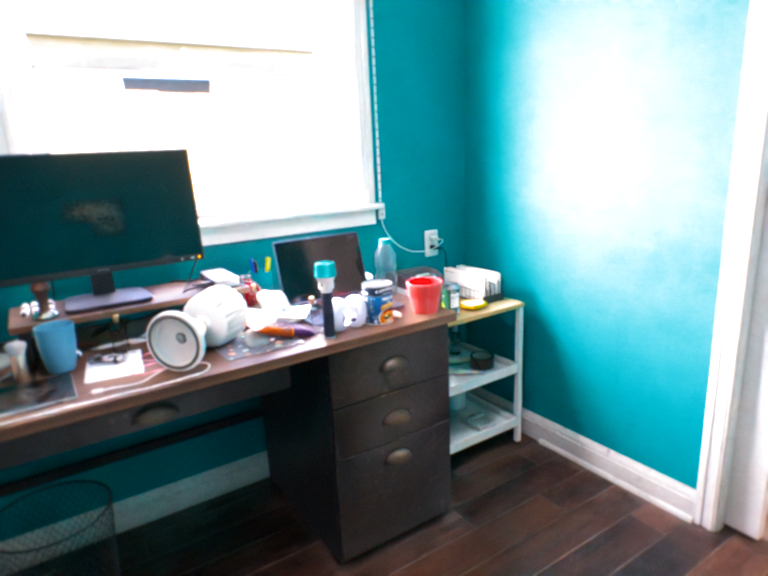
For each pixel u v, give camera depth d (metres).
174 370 1.282
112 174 1.449
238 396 1.335
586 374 2.055
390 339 1.563
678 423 1.778
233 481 2.056
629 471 1.953
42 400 1.140
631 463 1.948
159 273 1.783
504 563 1.642
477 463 2.166
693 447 1.749
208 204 1.901
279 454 1.955
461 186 2.424
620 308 1.883
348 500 1.587
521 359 2.200
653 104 1.663
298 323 1.606
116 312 1.428
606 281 1.911
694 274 1.650
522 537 1.747
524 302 2.142
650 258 1.759
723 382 1.623
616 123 1.775
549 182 2.042
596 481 2.017
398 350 1.587
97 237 1.444
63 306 1.484
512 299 2.188
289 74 1.975
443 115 2.298
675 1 1.559
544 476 2.061
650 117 1.678
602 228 1.887
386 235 2.250
